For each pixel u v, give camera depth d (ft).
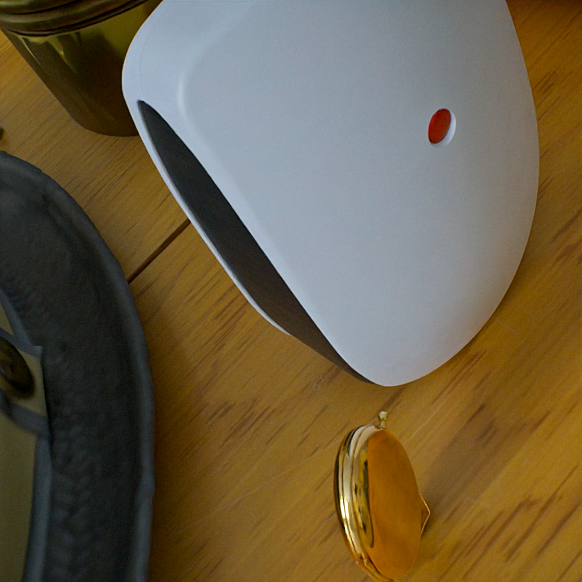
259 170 0.312
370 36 0.301
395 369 0.435
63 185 0.776
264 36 0.284
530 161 0.413
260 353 0.555
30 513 0.518
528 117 0.402
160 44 0.295
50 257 0.696
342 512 0.342
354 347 0.400
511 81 0.374
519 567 0.406
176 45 0.289
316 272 0.352
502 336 0.487
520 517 0.420
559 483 0.422
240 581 0.463
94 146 0.794
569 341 0.467
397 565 0.370
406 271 0.369
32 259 0.713
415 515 0.409
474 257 0.393
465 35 0.334
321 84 0.299
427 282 0.382
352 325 0.385
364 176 0.327
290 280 0.355
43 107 0.882
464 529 0.428
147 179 0.727
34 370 0.600
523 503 0.424
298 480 0.486
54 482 0.546
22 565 0.494
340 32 0.294
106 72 0.703
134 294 0.643
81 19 0.656
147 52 0.301
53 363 0.622
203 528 0.493
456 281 0.394
